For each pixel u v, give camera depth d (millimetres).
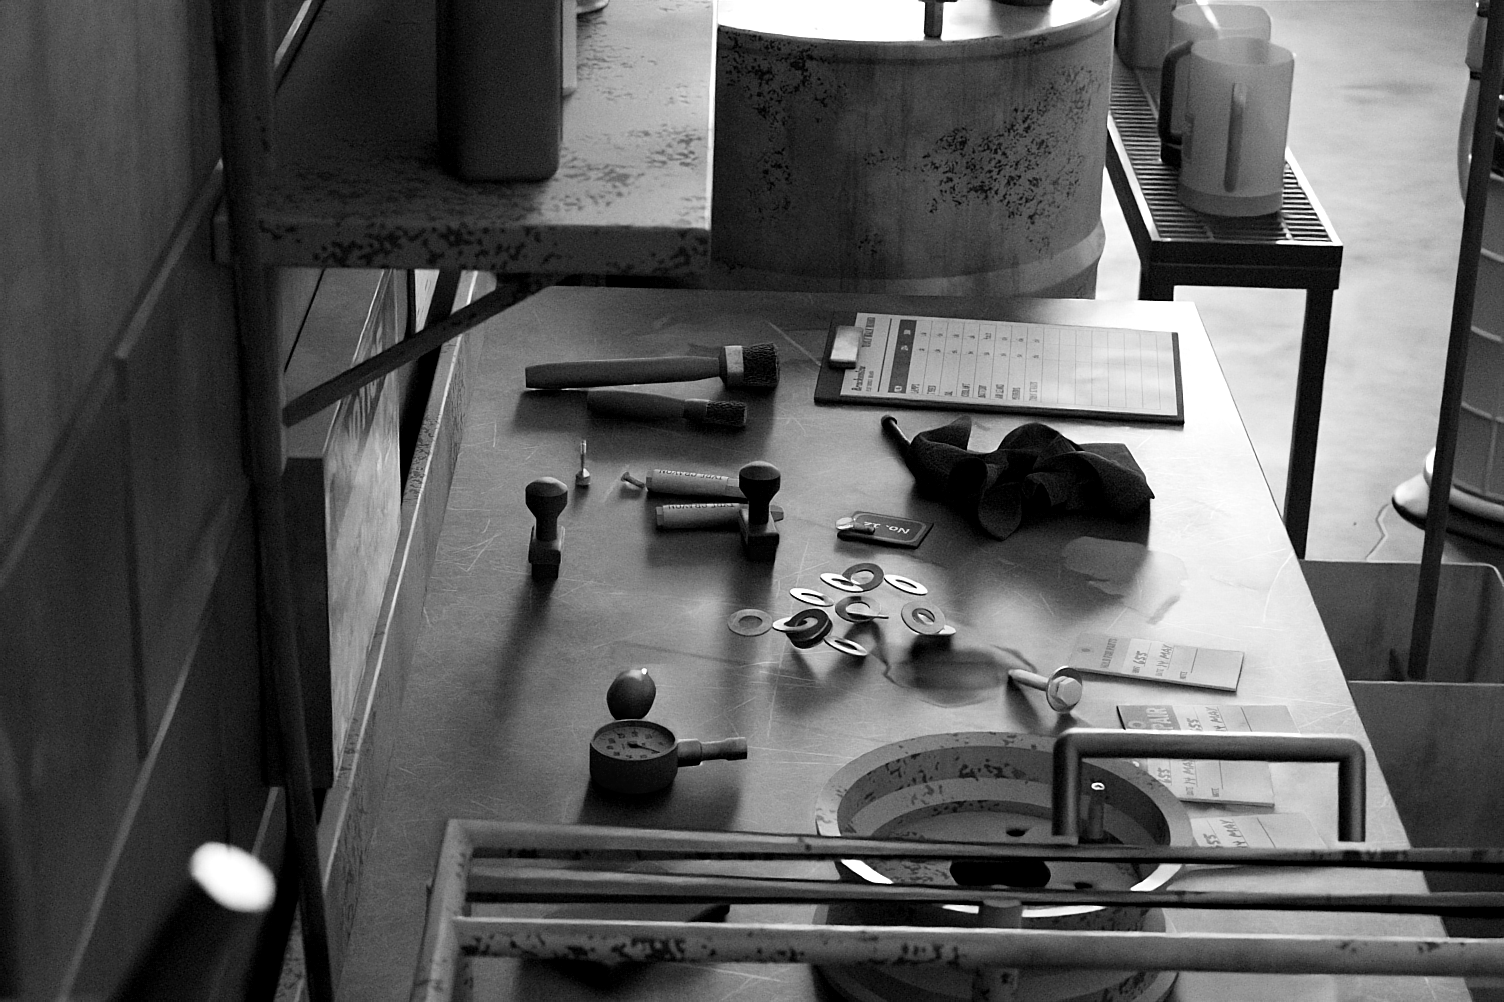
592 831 1475
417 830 1937
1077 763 1482
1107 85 3410
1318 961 1392
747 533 2321
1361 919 1866
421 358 2551
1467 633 3809
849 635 2216
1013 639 2217
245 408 1257
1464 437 4615
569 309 2838
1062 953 1391
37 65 1088
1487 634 3774
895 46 3178
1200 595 2295
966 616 2250
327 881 1703
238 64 1181
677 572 2308
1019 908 1489
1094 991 1740
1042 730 2086
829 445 2549
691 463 2505
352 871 1818
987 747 1886
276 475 1275
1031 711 2112
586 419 2588
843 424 2593
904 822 1869
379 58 1729
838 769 2027
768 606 2257
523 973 1786
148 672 1330
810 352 2750
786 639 2207
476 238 1463
